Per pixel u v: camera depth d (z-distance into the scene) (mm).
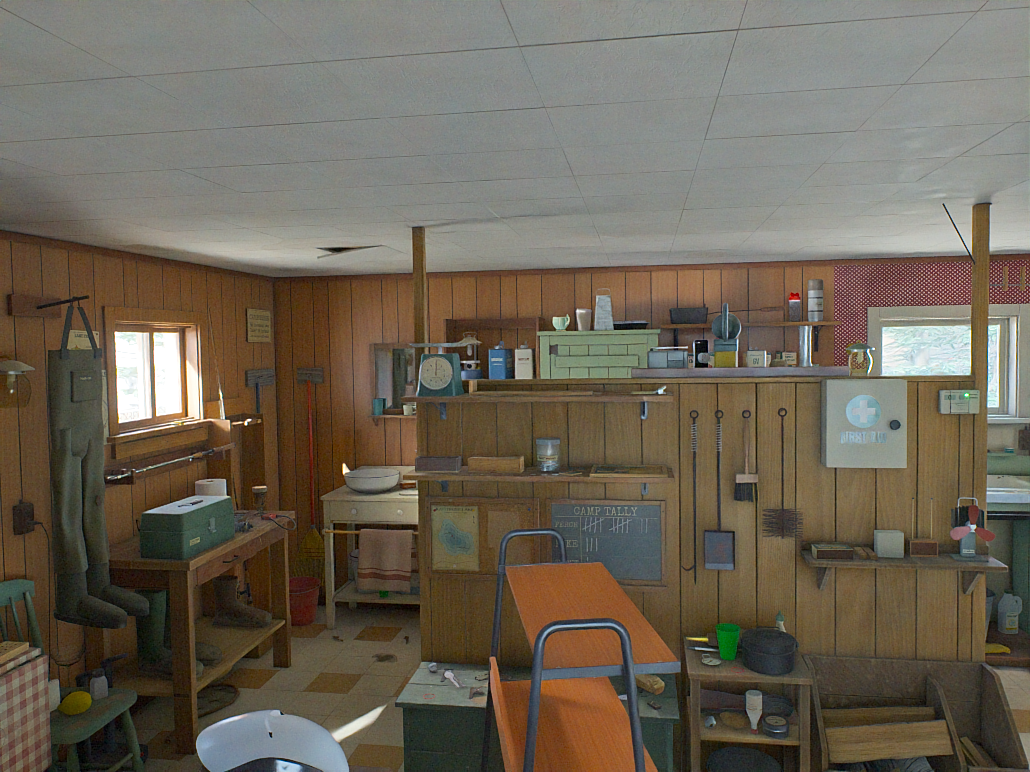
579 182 2266
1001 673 3996
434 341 5016
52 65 1268
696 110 1577
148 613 3190
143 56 1235
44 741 2540
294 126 1642
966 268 4499
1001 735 2625
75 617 3030
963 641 2807
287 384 5188
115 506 3601
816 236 3549
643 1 1067
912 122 1690
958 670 2790
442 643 3115
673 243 3724
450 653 3112
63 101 1453
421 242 3052
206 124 1616
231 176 2112
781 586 2898
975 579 2691
